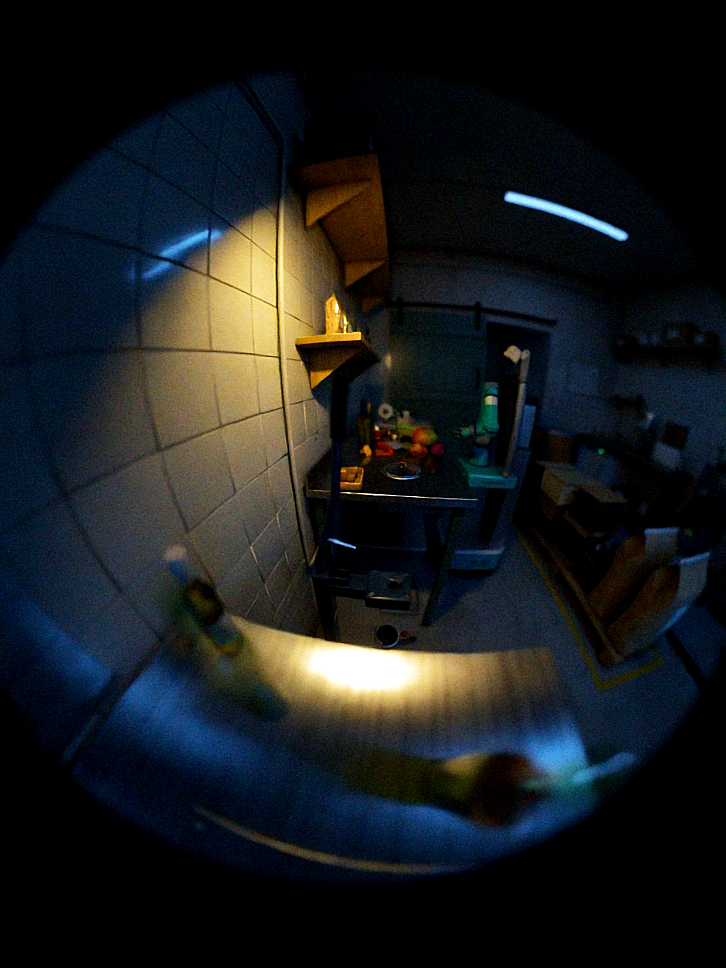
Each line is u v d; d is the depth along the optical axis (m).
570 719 0.142
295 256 0.589
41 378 0.104
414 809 0.099
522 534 1.766
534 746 0.131
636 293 1.216
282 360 0.602
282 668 0.277
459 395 2.548
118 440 0.212
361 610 1.240
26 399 0.093
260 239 0.400
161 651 0.221
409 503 0.792
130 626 0.206
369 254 1.009
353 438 1.514
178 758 0.123
